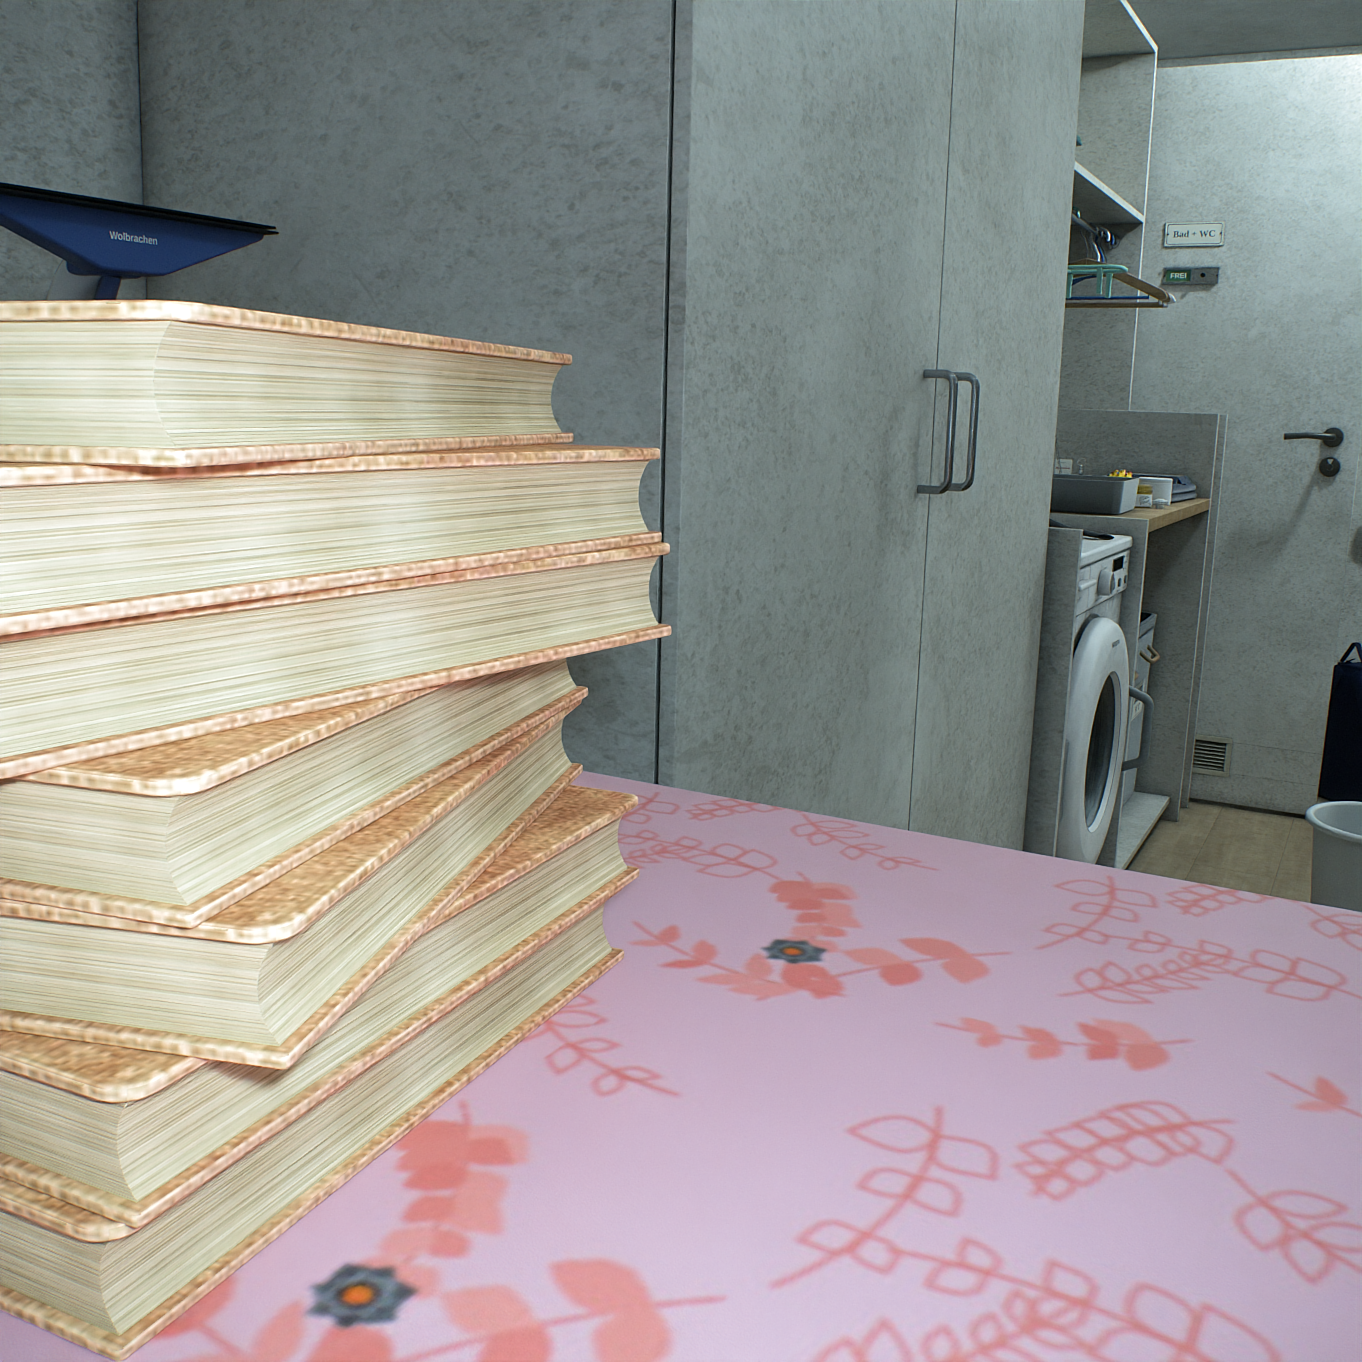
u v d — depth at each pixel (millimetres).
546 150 1015
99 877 239
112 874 238
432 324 1095
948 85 1425
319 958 263
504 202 1041
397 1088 322
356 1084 306
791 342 1149
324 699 282
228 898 241
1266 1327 253
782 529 1179
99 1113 235
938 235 1451
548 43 999
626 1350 245
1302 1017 390
